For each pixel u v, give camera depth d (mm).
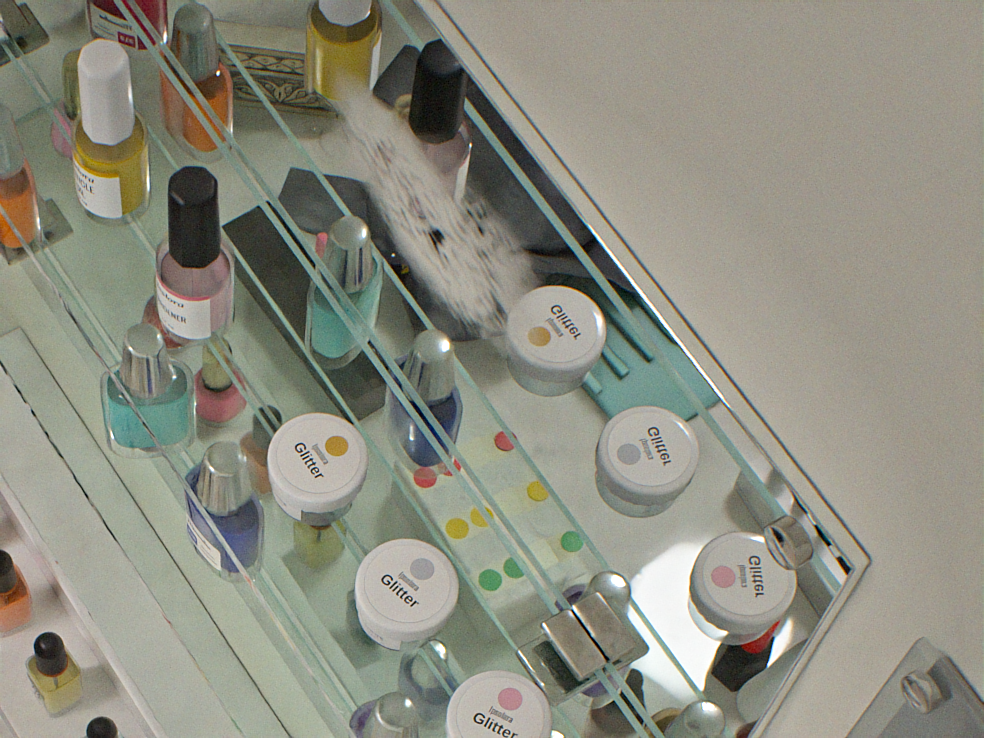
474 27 607
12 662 1339
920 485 521
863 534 557
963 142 440
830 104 474
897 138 459
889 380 509
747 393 574
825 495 564
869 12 446
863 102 463
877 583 563
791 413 558
